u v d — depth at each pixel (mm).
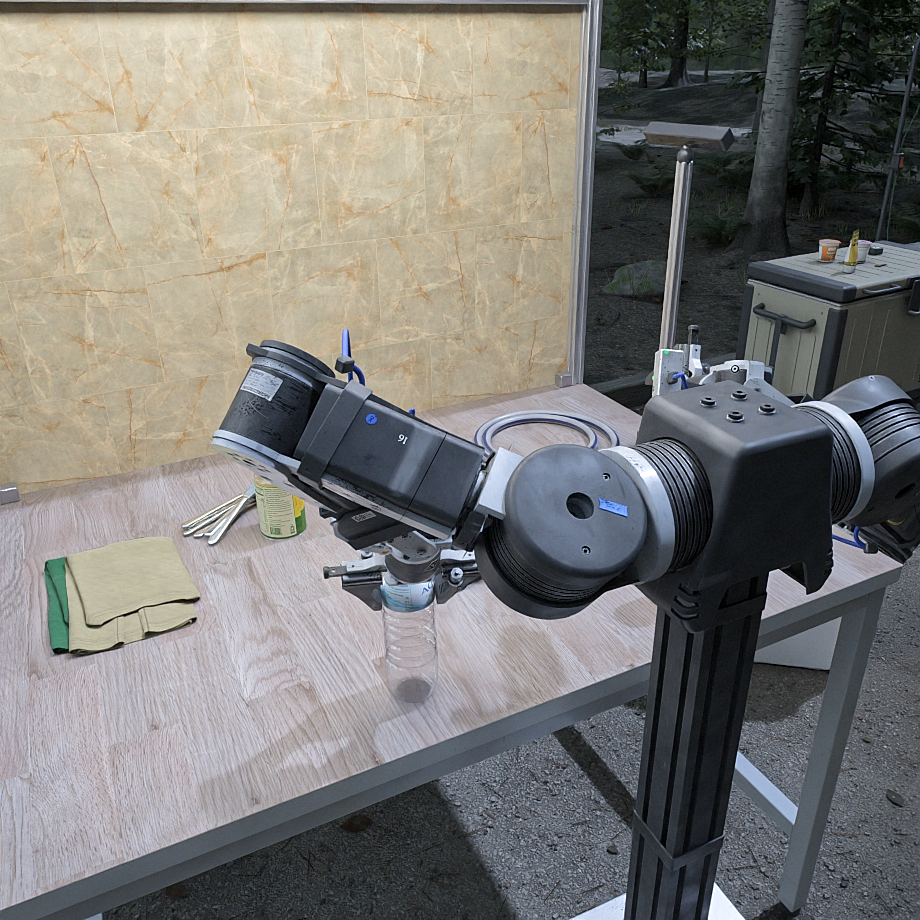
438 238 1630
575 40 1596
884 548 857
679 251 1459
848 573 1204
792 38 5449
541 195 1695
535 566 539
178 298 1454
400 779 934
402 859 1691
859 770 1877
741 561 608
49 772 895
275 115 1408
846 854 1684
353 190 1518
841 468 633
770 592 1166
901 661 2204
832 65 6260
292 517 1301
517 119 1607
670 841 778
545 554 531
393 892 1625
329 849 1715
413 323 1679
